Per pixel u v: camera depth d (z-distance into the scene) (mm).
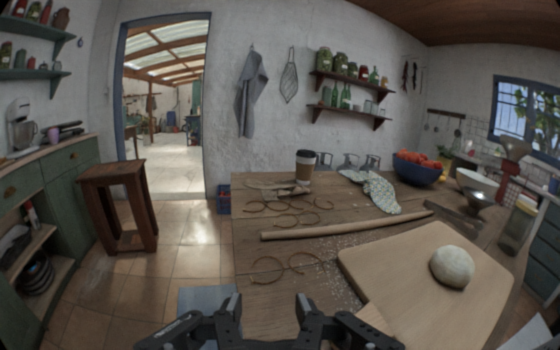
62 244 605
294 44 1596
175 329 71
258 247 302
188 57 3321
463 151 1611
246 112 1638
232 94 1642
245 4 1310
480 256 224
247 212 405
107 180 810
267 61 1605
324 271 255
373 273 232
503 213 424
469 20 839
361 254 273
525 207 184
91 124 1266
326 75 1689
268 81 1684
